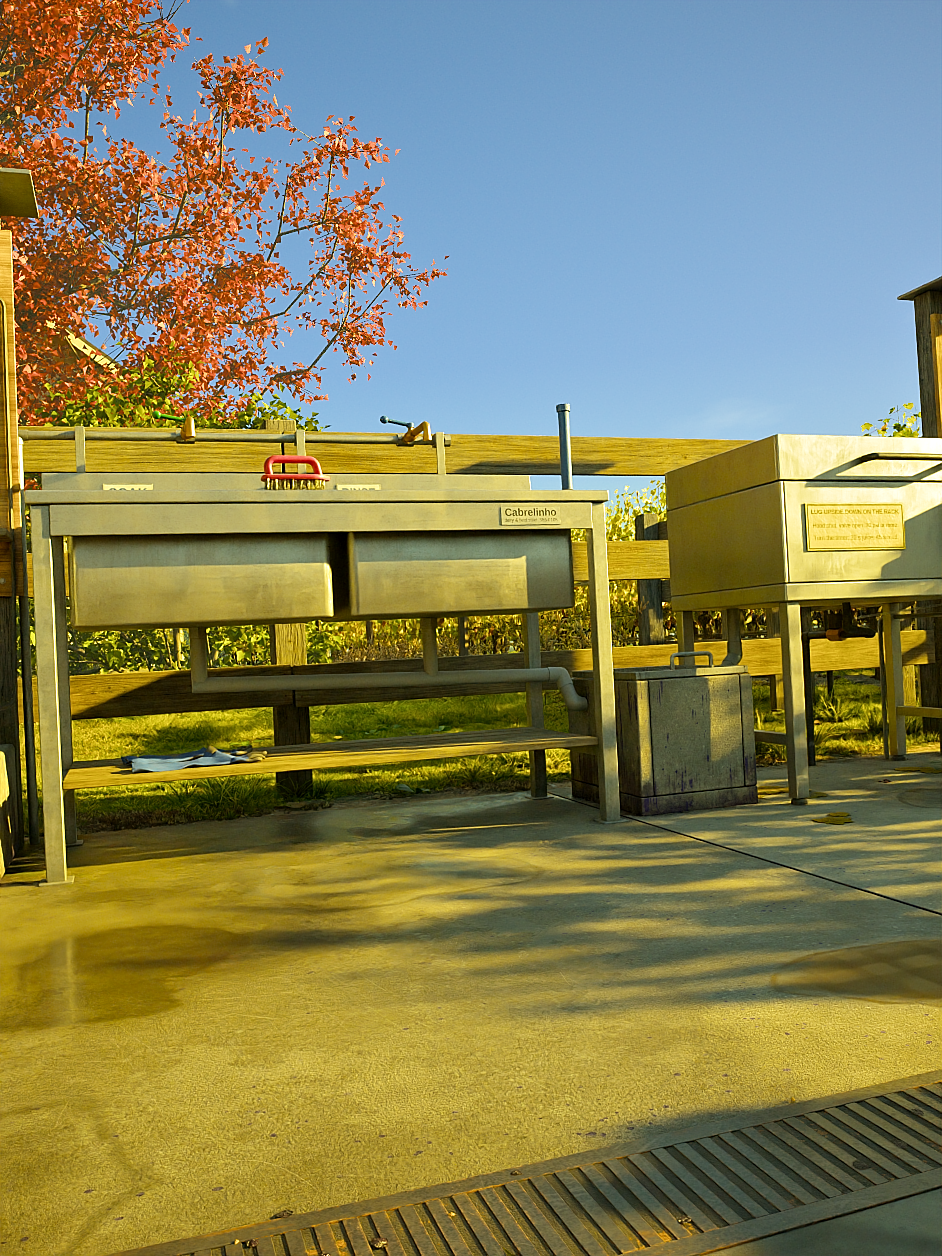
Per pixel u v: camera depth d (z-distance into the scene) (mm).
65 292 13367
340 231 15647
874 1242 785
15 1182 941
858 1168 892
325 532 2497
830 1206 835
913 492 2914
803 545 2789
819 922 1662
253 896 2038
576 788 3129
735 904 1800
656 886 1960
